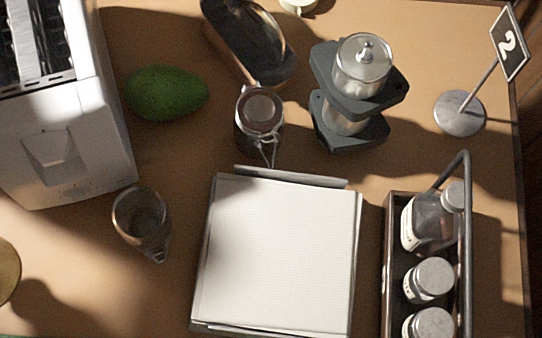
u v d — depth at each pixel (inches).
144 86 30.44
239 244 29.07
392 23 35.14
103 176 28.68
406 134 33.19
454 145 33.12
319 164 32.50
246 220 29.42
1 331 29.39
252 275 28.68
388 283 29.04
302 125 33.10
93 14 29.36
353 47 25.74
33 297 29.93
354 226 29.54
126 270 30.51
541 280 44.86
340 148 30.48
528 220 47.51
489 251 31.50
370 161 32.66
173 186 31.85
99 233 30.99
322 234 29.37
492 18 35.53
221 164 32.30
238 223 29.36
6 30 29.17
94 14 29.96
